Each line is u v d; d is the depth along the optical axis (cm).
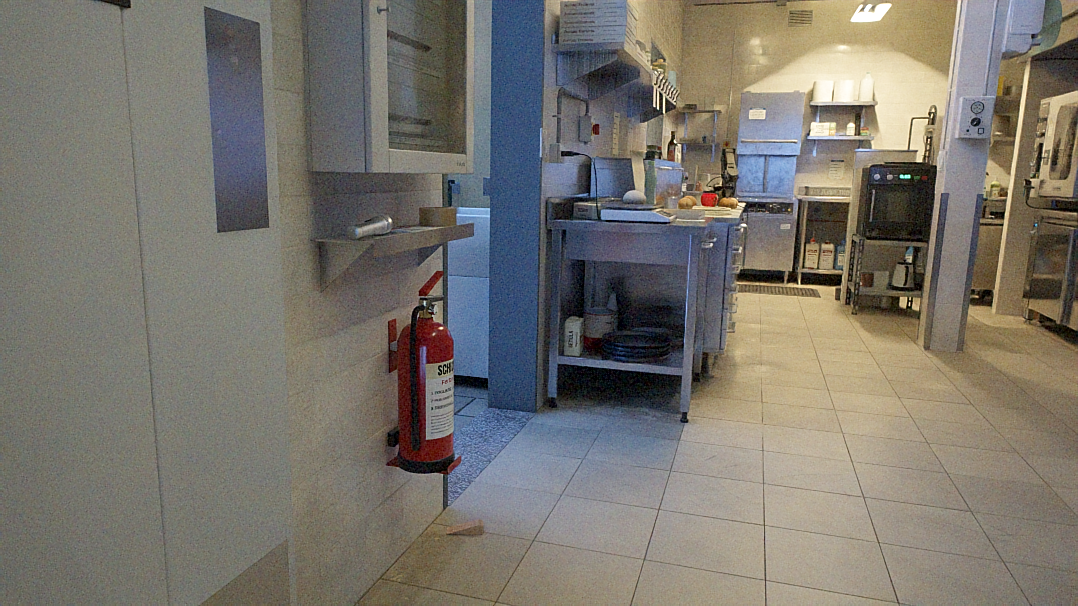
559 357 336.0
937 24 720.7
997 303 596.8
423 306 184.6
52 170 82.6
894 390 376.9
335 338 165.1
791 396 362.6
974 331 527.9
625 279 392.7
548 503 240.2
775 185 780.8
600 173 387.4
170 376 101.7
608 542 215.7
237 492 117.1
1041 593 193.6
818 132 749.3
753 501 244.8
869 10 674.7
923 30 725.0
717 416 330.3
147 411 98.3
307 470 158.2
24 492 82.3
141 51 92.9
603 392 362.9
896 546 216.9
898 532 225.4
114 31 88.9
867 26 738.8
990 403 357.9
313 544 162.6
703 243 325.6
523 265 318.7
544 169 316.7
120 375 93.6
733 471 269.3
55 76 82.1
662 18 631.4
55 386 84.9
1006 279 591.9
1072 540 222.7
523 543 214.1
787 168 774.4
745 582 196.0
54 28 81.5
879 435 310.1
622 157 495.6
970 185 444.9
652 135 688.2
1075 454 293.2
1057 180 506.8
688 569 201.8
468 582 193.2
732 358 435.6
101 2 86.9
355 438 177.0
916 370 417.0
